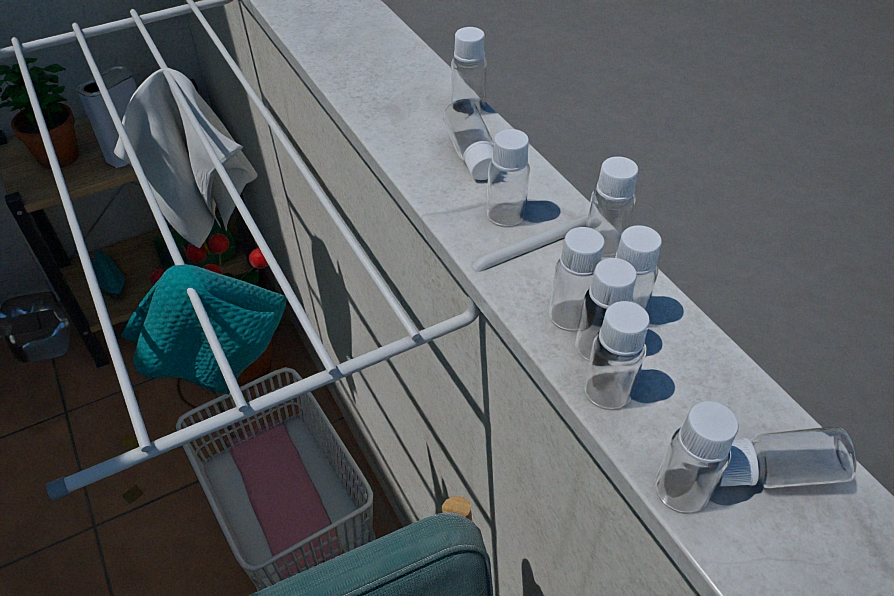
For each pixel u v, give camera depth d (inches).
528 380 27.94
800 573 20.03
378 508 65.24
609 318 21.33
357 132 33.34
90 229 76.89
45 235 74.06
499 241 28.61
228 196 45.50
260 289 33.31
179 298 30.21
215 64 63.97
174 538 63.62
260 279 78.34
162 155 43.37
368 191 37.46
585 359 24.84
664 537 21.20
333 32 39.17
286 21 39.99
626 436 22.88
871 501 21.38
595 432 22.98
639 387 24.07
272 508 65.07
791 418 23.24
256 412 26.75
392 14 40.36
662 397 23.81
